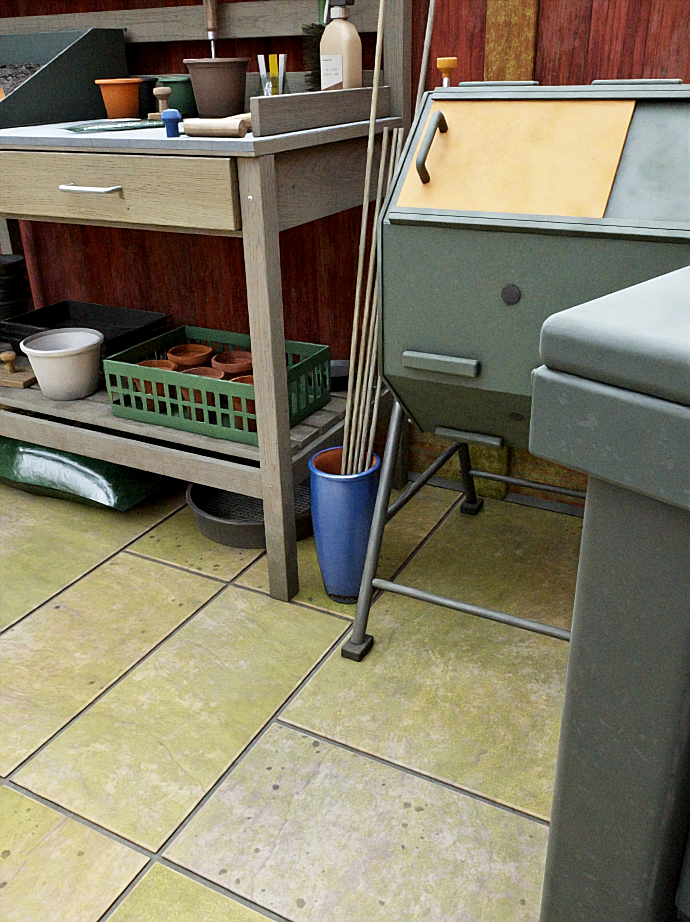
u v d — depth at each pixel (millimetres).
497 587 1728
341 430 1800
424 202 1195
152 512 2057
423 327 1253
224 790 1266
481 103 1225
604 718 303
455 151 1209
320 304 2126
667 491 242
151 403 1816
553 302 1145
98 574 1813
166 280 2335
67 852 1173
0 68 2068
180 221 1435
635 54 1590
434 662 1519
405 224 1200
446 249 1188
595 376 248
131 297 2432
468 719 1388
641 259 1069
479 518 1987
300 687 1476
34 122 1794
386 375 1321
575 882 343
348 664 1522
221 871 1138
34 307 2571
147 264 2352
